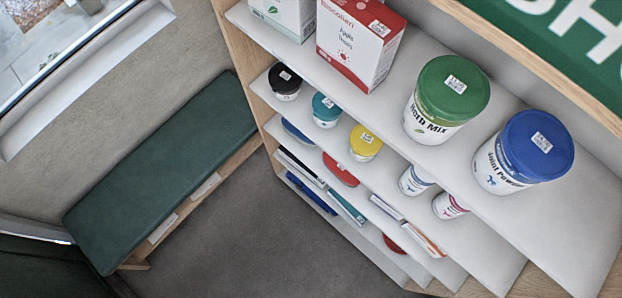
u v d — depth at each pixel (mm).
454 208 784
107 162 1614
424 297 1840
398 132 642
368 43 548
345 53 623
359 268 1901
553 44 256
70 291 1353
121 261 1518
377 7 538
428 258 1163
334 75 689
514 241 566
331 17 574
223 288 1864
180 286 1866
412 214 902
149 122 1677
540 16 248
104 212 1572
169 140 1708
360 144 882
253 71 1021
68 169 1427
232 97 1797
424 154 626
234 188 2074
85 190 1609
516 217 581
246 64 966
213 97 1797
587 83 257
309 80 691
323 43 659
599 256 551
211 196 2056
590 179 605
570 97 279
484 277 840
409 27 734
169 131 1726
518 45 283
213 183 1938
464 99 511
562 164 472
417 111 560
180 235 1971
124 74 1349
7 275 1075
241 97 1797
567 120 617
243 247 1946
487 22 290
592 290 530
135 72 1390
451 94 514
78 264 1611
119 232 1538
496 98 669
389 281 1874
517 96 672
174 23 1382
